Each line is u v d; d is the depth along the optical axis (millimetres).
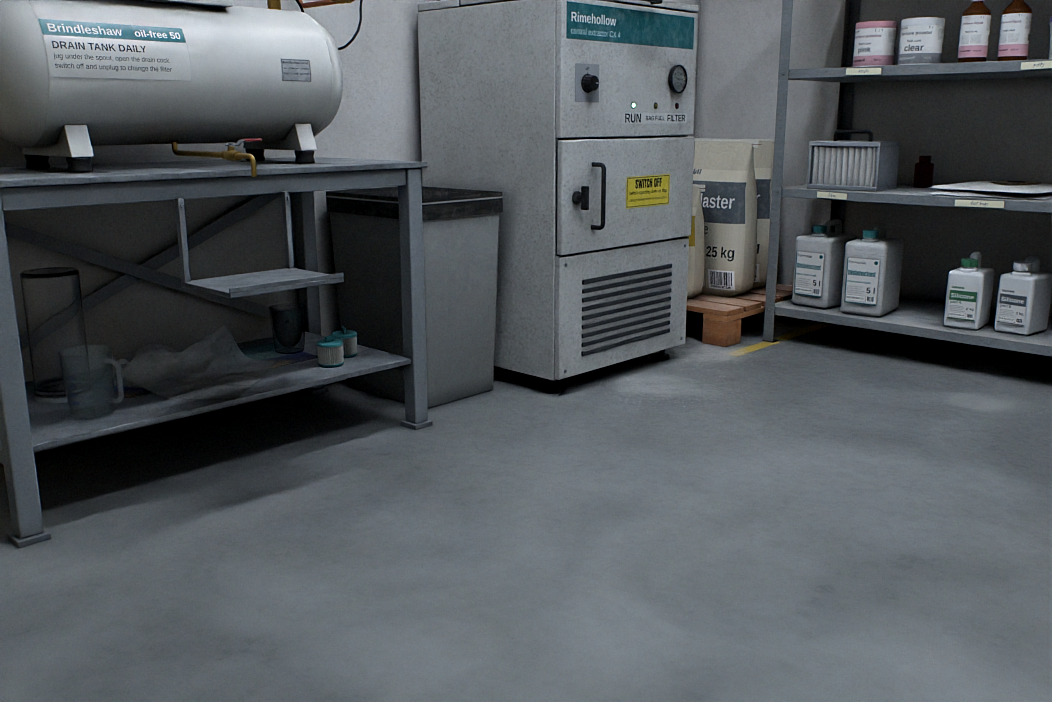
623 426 2290
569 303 2487
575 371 2549
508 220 2532
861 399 2507
